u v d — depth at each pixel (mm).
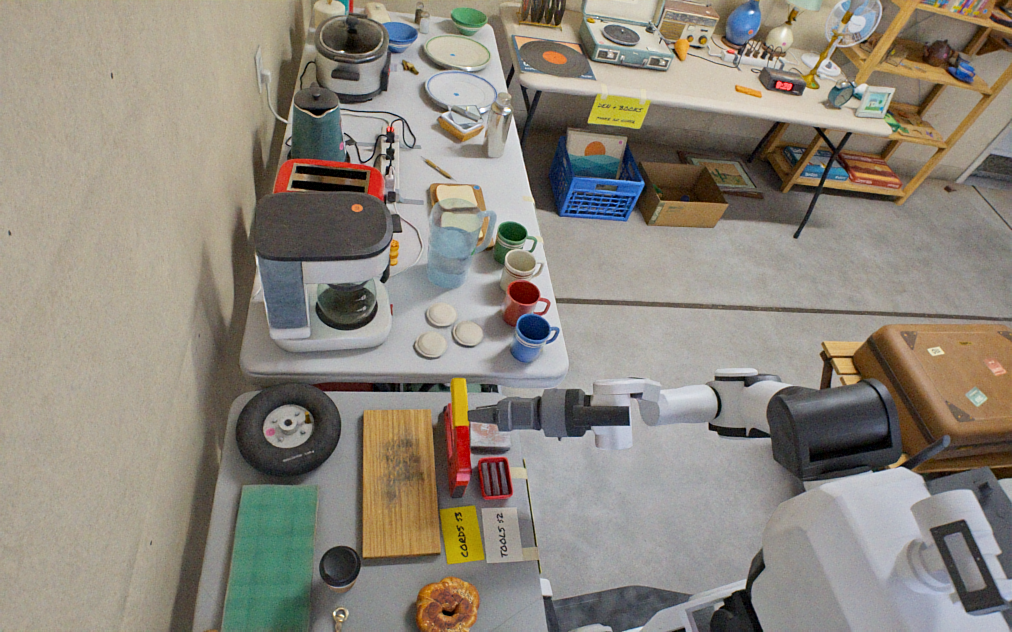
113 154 713
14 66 494
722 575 1878
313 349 1264
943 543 562
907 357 1698
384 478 1110
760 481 2129
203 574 965
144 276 835
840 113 2557
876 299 2934
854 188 3431
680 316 2595
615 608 1594
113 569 741
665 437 2180
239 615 919
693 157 3408
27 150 525
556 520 1903
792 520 736
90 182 656
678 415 1040
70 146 605
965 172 3874
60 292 600
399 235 1555
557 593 1757
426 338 1337
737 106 2408
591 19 2472
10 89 491
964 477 727
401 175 1714
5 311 503
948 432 1558
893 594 624
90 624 671
